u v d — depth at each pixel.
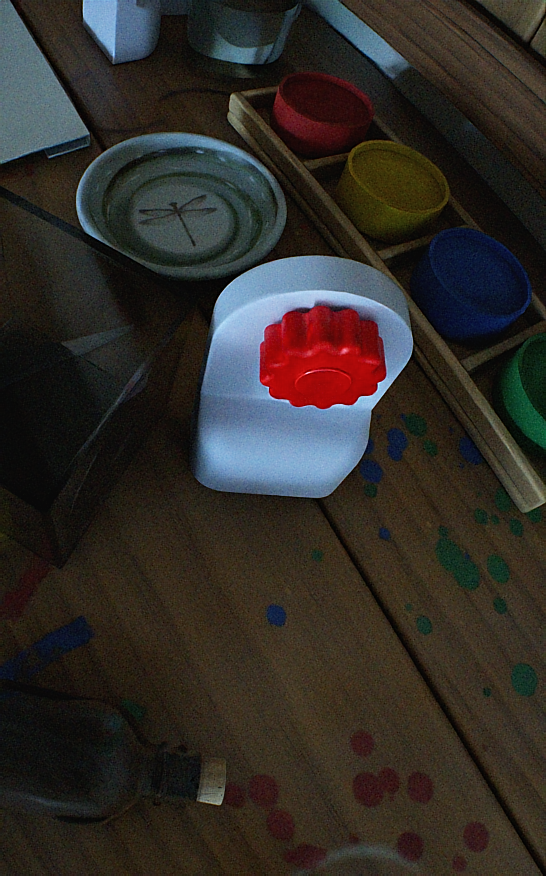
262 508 0.233
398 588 0.232
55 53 0.323
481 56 0.266
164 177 0.280
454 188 0.343
